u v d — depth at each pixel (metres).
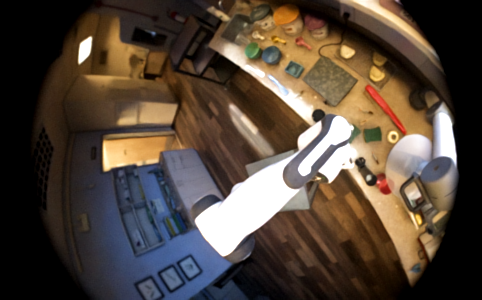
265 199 0.259
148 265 1.327
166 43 1.853
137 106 2.479
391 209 0.391
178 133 3.619
